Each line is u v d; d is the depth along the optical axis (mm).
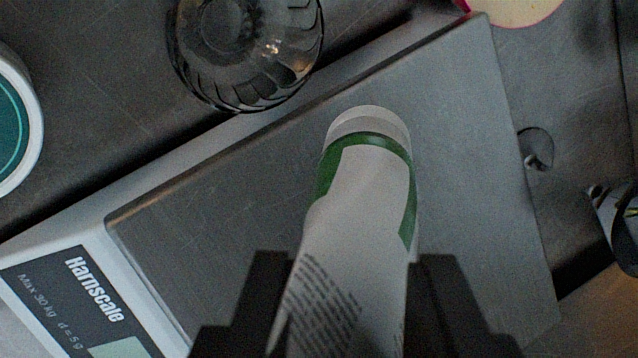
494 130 456
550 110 608
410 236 117
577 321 647
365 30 495
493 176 471
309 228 95
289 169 396
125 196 404
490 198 478
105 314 417
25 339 467
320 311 83
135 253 373
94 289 405
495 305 524
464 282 81
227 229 393
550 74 591
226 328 84
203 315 408
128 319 419
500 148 465
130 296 408
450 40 413
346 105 397
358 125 151
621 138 664
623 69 625
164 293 390
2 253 402
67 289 406
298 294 79
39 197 435
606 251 722
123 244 368
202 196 378
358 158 129
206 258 394
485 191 473
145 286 388
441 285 80
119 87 432
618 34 607
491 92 442
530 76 582
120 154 448
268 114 431
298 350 73
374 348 93
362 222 104
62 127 426
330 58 491
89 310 416
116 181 434
